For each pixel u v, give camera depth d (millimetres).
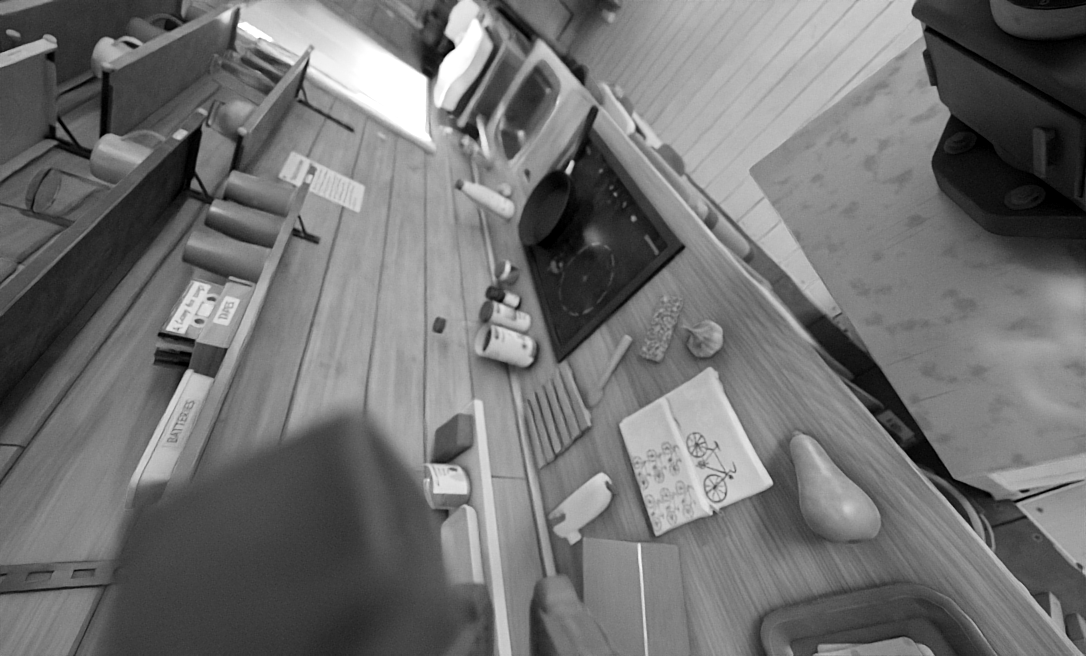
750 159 1560
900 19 1273
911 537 380
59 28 665
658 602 491
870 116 552
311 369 675
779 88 1555
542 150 1262
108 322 534
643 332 724
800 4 1598
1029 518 785
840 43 1411
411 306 939
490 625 146
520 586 661
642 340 720
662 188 801
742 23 1822
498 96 1868
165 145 569
